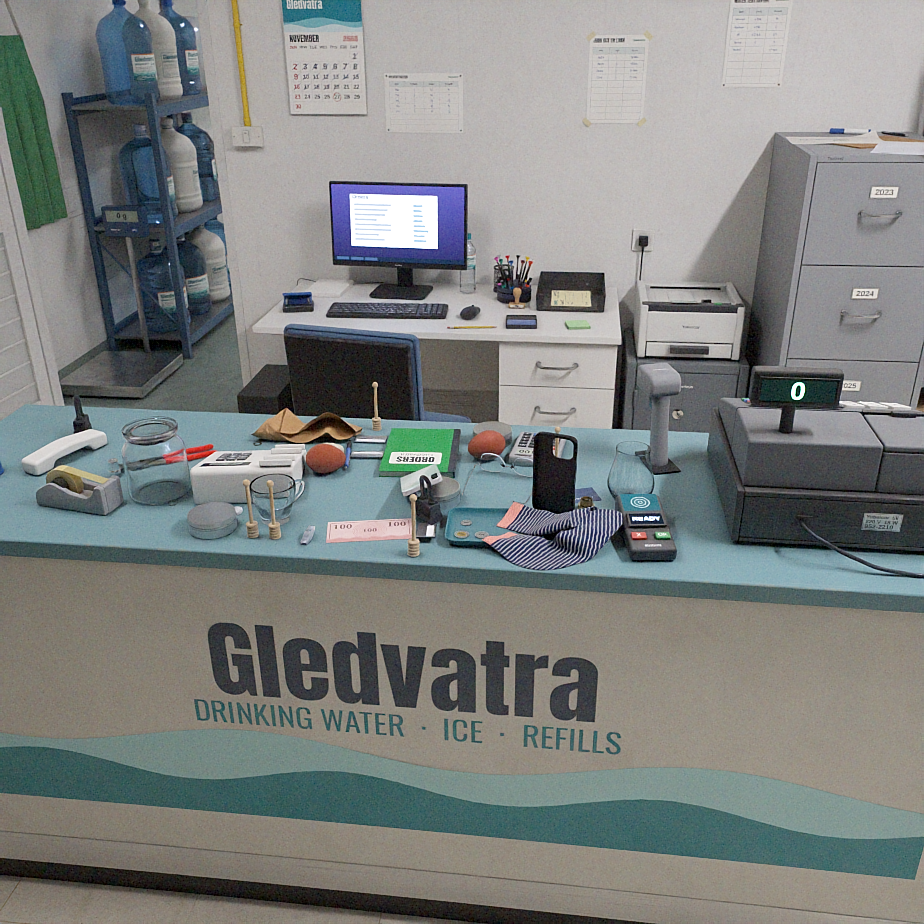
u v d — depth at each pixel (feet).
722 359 11.225
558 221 11.985
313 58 11.466
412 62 11.387
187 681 5.704
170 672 5.690
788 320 10.123
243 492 5.642
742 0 10.659
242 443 6.491
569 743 5.536
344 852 6.177
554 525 5.160
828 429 5.080
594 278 12.127
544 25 11.029
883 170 9.361
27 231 14.516
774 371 4.888
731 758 5.429
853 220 9.599
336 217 11.739
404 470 5.976
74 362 16.017
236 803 6.105
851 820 5.511
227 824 6.202
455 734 5.616
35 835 6.476
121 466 6.094
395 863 6.161
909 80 10.805
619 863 5.903
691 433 6.575
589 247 12.078
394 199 11.512
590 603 5.092
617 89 11.219
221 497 5.650
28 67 14.147
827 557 5.063
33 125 14.428
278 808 6.076
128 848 6.417
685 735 5.399
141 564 5.363
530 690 5.400
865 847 5.586
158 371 15.674
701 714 5.320
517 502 5.570
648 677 5.256
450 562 5.048
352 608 5.310
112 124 16.962
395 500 5.703
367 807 5.972
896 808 5.431
